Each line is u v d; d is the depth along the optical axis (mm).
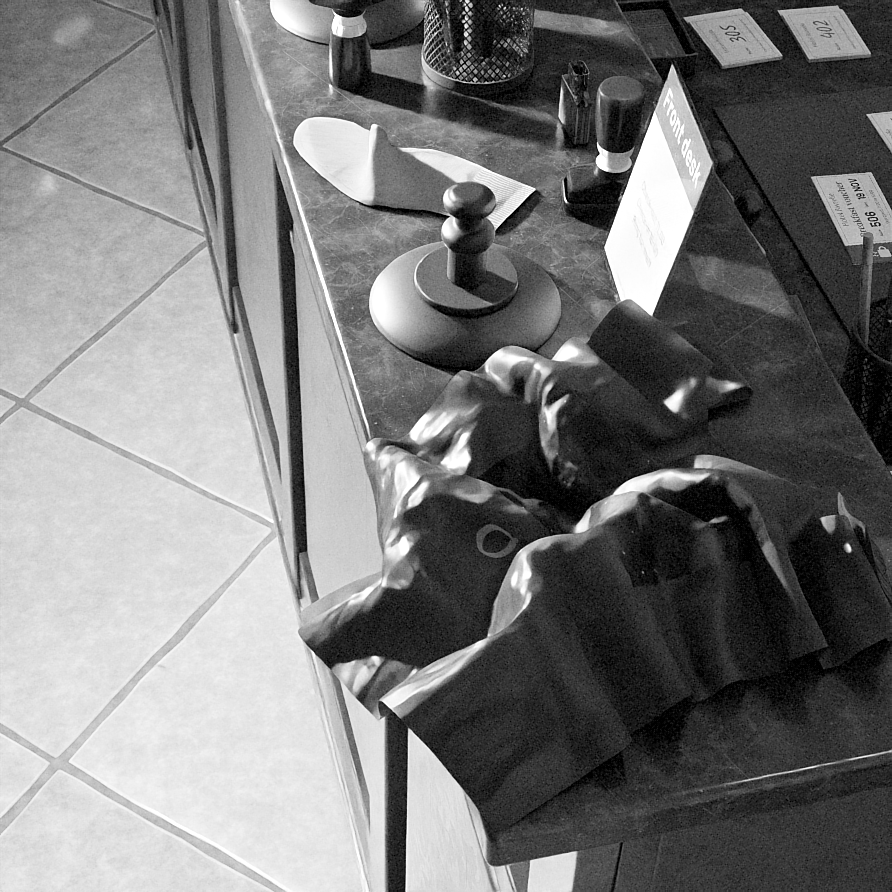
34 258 2812
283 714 2204
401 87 1298
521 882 1134
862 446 1048
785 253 1492
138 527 2416
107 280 2778
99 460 2503
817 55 1698
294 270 1839
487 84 1287
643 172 1106
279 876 2043
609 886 937
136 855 2058
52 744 2164
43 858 2052
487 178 1219
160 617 2307
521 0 1253
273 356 2112
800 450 1045
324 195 1206
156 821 2093
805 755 893
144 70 3188
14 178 2956
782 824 935
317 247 1167
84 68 3189
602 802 870
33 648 2267
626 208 1130
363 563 1614
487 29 1257
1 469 2487
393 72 1312
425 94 1293
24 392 2597
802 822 939
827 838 957
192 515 2434
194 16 2457
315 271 1156
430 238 1176
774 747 896
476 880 1281
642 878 939
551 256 1165
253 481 2482
